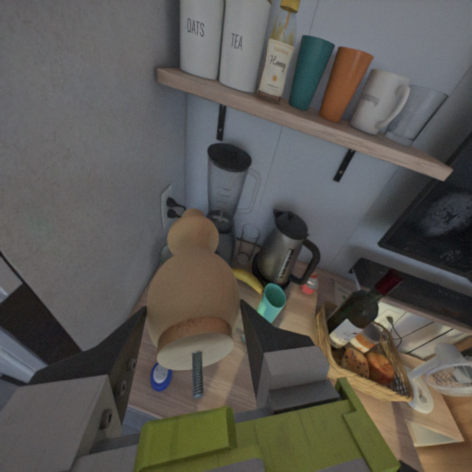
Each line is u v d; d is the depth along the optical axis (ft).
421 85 1.488
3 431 0.218
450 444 2.782
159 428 0.201
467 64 1.375
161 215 1.944
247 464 0.189
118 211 1.256
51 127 0.741
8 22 0.562
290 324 2.036
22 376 2.179
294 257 2.013
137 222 1.519
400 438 1.564
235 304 0.507
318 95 1.666
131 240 1.492
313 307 2.254
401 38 1.377
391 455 0.254
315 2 1.374
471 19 1.263
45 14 0.643
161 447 0.189
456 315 2.020
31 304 0.822
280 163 2.064
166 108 1.563
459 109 1.515
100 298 1.276
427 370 2.495
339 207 2.190
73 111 0.812
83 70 0.814
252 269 2.402
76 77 0.792
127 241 1.440
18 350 1.384
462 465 2.613
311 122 1.233
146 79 1.233
